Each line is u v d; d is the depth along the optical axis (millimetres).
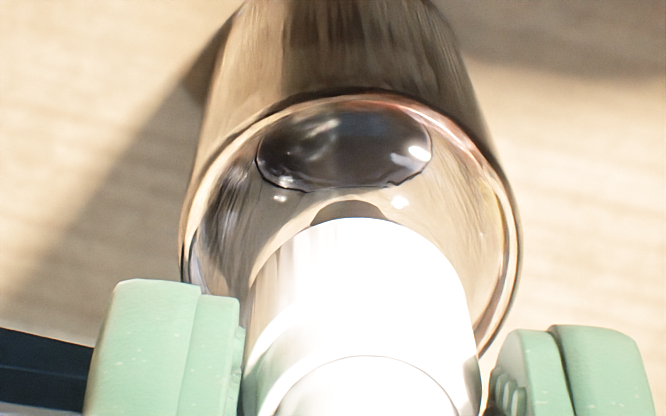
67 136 235
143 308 126
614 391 122
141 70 232
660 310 243
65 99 234
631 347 129
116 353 120
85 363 306
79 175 237
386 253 144
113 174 237
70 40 231
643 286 242
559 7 230
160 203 238
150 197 238
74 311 243
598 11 230
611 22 230
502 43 231
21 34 231
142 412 113
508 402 126
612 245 240
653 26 230
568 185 237
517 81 233
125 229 240
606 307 243
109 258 241
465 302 150
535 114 234
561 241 240
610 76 233
